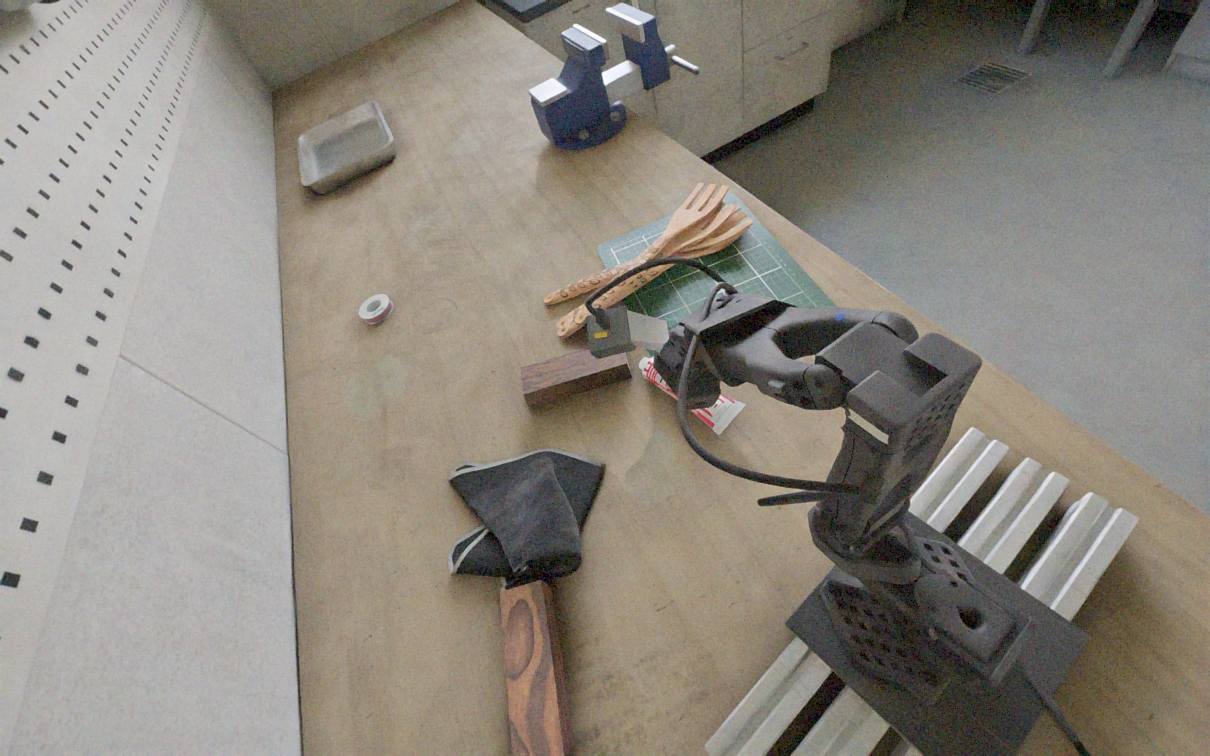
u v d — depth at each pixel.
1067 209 1.642
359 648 0.485
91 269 0.483
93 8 0.762
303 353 0.781
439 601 0.492
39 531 0.323
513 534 0.477
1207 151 1.634
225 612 0.451
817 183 2.027
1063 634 0.332
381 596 0.511
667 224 0.733
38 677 0.304
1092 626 0.358
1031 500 0.387
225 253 0.799
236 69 1.420
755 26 1.856
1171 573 0.364
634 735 0.389
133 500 0.425
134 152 0.660
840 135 2.170
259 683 0.446
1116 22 2.138
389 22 1.730
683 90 1.904
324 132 1.250
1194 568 0.362
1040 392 1.325
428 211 0.938
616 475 0.522
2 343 0.365
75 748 0.303
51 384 0.383
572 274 0.727
